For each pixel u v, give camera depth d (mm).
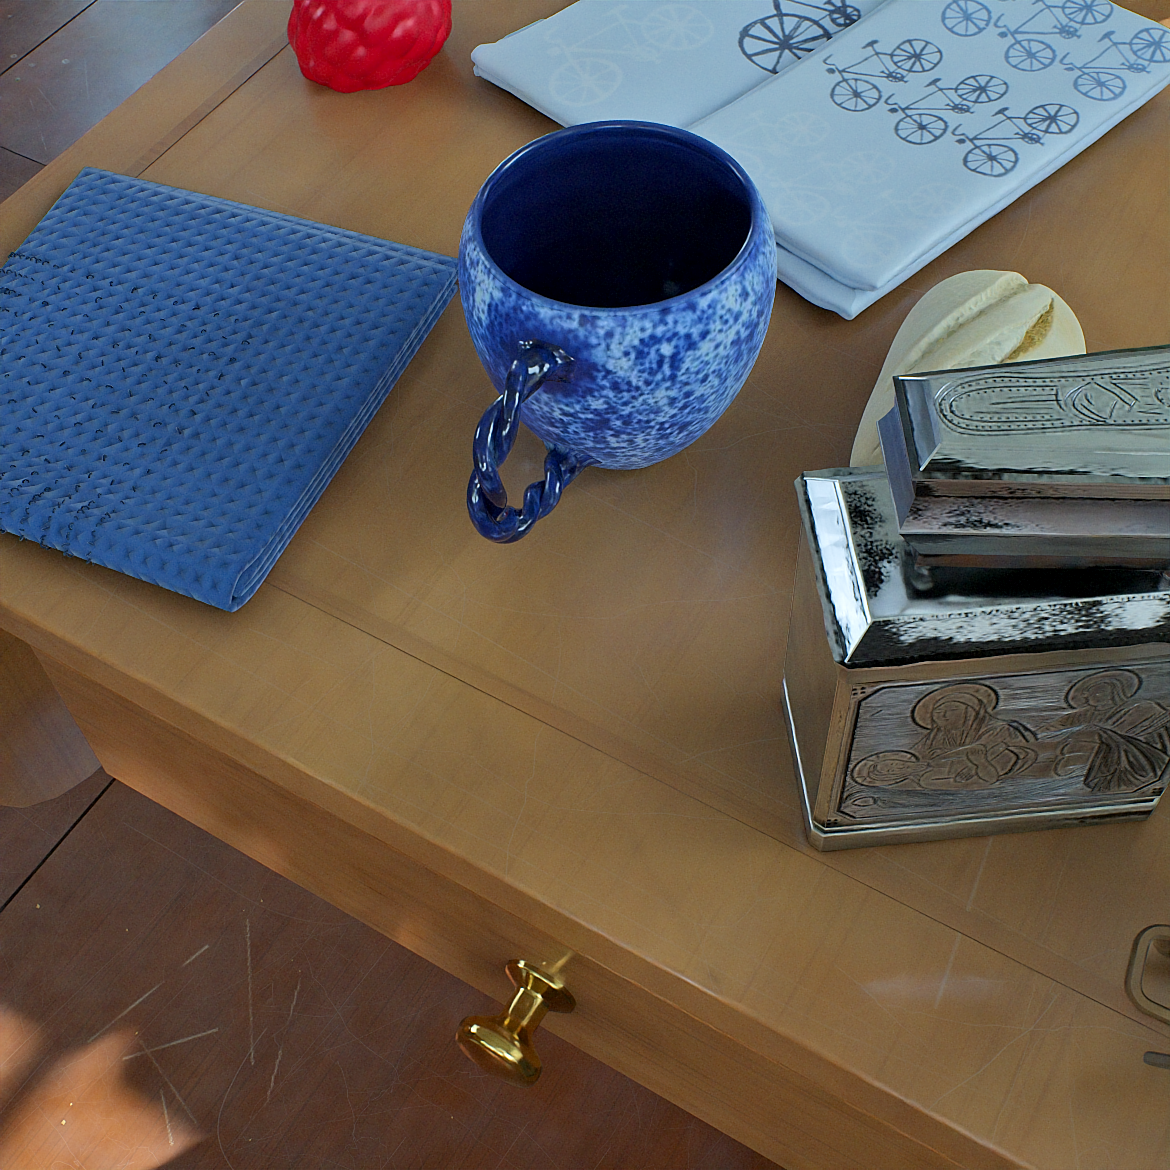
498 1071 431
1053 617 321
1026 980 373
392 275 512
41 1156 1068
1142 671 334
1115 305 506
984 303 450
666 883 392
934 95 551
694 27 586
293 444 469
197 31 1839
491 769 413
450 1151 1058
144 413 481
